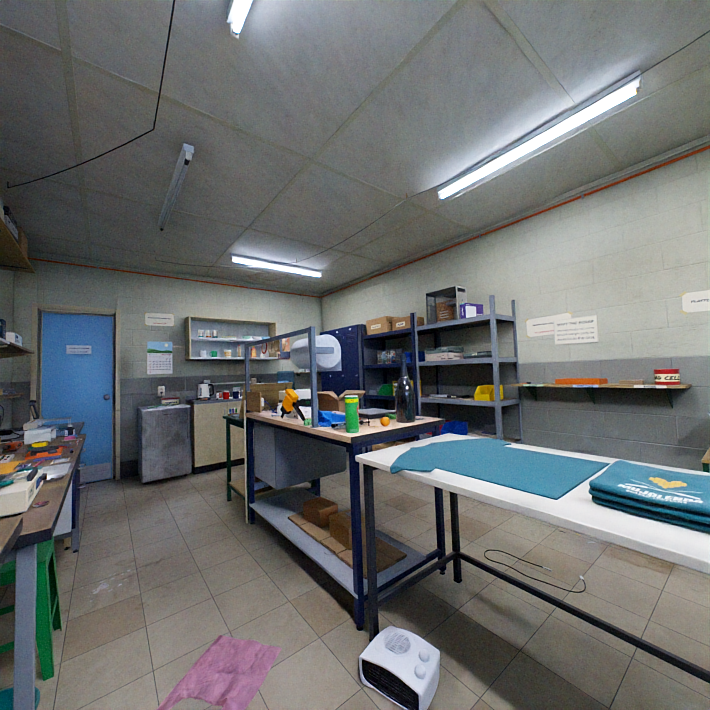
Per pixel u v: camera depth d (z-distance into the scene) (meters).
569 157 2.214
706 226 2.061
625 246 2.382
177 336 4.304
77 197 2.482
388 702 1.141
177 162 2.108
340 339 4.760
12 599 1.758
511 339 3.049
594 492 0.853
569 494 0.930
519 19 1.321
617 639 1.366
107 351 3.896
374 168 2.257
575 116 1.794
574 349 2.639
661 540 0.675
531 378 2.904
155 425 3.632
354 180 2.381
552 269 2.772
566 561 1.919
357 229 3.216
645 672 1.217
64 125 1.781
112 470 3.842
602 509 0.828
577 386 2.426
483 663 1.278
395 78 1.567
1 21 1.260
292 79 1.553
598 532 0.733
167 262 3.940
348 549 1.803
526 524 2.383
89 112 1.701
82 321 3.771
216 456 4.012
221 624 1.527
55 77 1.499
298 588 1.764
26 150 1.962
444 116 1.814
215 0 1.216
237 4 1.195
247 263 3.833
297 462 2.358
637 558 1.923
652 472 0.927
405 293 4.130
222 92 1.610
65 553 2.211
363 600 1.477
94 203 2.574
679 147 2.137
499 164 2.139
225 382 4.646
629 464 1.015
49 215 2.734
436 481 1.093
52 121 1.751
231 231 3.159
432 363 3.284
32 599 0.820
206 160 2.111
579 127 1.936
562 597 1.624
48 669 1.281
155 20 1.276
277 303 5.223
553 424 2.761
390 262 4.233
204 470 3.977
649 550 0.665
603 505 0.851
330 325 5.506
